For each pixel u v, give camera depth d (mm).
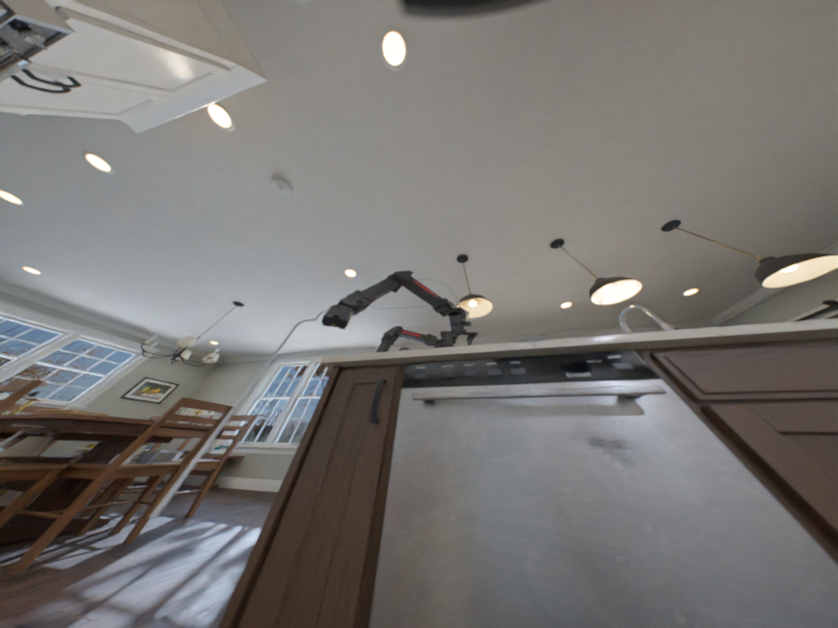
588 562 288
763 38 1003
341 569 333
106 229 1988
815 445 331
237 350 4444
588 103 1202
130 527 1392
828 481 297
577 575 282
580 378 480
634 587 267
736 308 2755
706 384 419
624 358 494
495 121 1277
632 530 301
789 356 425
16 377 2751
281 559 356
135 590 799
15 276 2591
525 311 2980
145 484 2809
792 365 412
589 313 2986
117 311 3230
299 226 1915
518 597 279
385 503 398
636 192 1602
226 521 1549
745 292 2535
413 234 1958
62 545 1128
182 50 775
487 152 1410
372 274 2419
